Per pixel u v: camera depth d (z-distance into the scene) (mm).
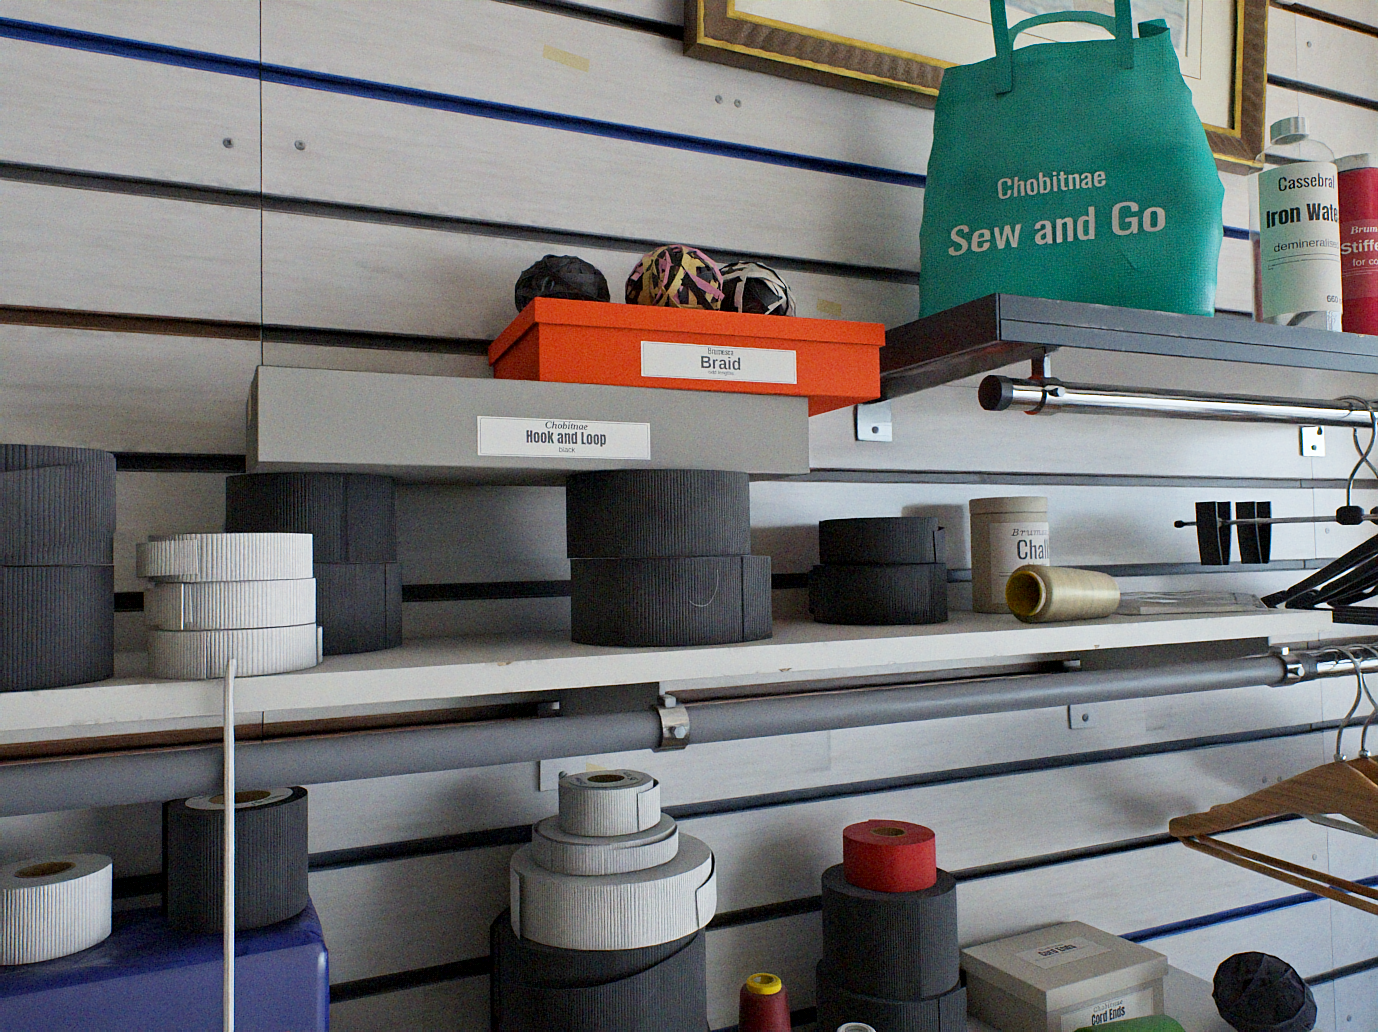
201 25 762
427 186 827
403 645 733
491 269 846
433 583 816
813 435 970
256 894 654
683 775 899
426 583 814
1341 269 991
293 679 557
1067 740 1086
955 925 868
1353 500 1300
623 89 902
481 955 820
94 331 725
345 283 797
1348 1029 1254
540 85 870
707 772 909
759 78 961
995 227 896
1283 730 1250
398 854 811
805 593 959
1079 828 1088
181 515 743
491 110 867
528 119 880
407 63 824
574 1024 690
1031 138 890
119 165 736
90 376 723
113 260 732
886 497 1002
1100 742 1105
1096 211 866
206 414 753
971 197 909
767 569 732
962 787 1026
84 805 509
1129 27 878
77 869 638
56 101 721
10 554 511
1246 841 1193
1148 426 1155
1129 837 1117
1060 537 1093
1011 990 940
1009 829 1048
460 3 844
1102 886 1098
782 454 752
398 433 633
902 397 1015
